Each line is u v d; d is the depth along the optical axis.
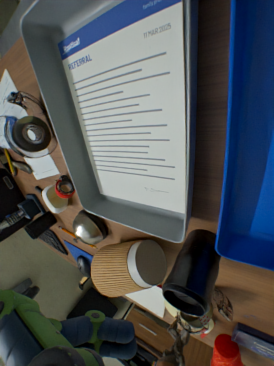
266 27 0.082
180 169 0.167
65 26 0.146
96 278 0.266
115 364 1.355
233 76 0.081
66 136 0.208
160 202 0.208
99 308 1.687
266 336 0.237
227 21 0.091
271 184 0.128
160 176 0.186
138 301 0.486
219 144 0.137
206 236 0.188
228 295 0.242
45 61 0.162
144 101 0.148
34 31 0.144
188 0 0.071
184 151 0.154
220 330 0.323
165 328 1.221
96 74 0.157
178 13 0.098
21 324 0.051
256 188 0.136
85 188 0.256
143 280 0.213
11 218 0.454
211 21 0.095
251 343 0.257
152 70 0.128
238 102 0.107
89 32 0.136
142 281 0.214
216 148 0.141
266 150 0.117
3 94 0.286
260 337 0.241
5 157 0.448
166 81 0.128
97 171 0.244
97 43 0.139
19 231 1.122
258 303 0.214
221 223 0.138
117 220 0.228
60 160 0.297
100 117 0.186
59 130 0.198
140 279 0.214
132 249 0.237
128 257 0.231
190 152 0.122
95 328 0.092
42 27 0.145
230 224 0.170
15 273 1.131
